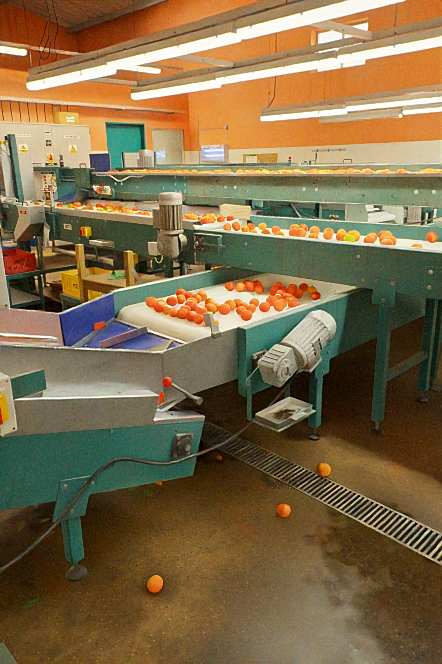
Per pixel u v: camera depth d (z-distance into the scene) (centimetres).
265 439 271.8
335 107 622.0
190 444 205.0
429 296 237.5
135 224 383.5
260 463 250.6
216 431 281.4
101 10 1231.0
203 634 161.8
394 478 237.5
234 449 264.9
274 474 242.0
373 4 244.7
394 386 332.4
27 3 1251.8
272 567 187.1
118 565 189.5
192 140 1176.0
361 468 245.3
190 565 188.7
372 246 252.0
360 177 317.0
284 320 229.5
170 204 322.3
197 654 155.5
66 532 177.5
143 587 179.6
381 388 266.9
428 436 272.6
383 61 836.9
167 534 204.3
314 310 244.4
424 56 792.6
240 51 1028.6
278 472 244.1
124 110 1052.2
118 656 155.5
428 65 791.3
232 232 316.6
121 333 264.4
